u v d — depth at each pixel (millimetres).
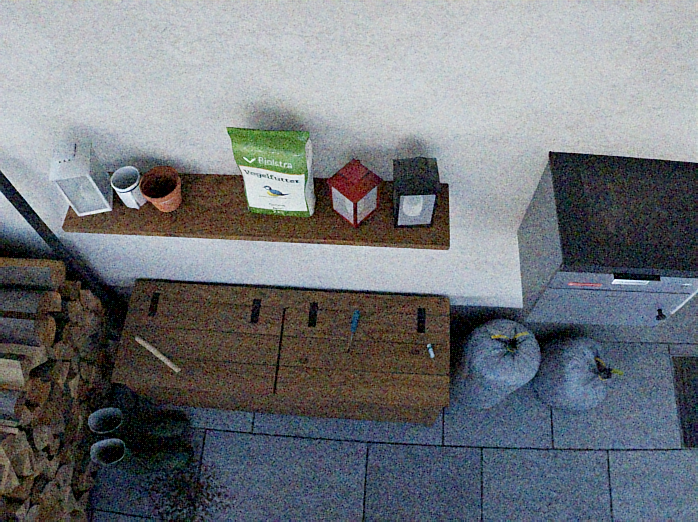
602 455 2297
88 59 1249
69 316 2014
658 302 1453
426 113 1343
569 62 1161
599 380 2235
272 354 2103
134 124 1449
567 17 1060
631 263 1264
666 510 2167
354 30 1142
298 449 2366
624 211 1328
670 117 1266
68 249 2117
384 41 1161
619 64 1147
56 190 1753
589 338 2295
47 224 1955
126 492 2290
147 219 1556
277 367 2106
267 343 2124
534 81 1220
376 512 2233
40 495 1824
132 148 1539
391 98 1308
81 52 1230
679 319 2574
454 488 2267
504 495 2243
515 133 1376
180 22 1147
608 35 1085
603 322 1592
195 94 1339
